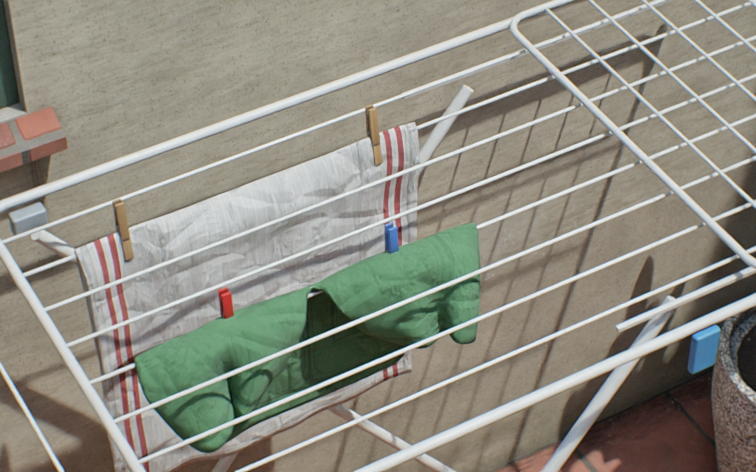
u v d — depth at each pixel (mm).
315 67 2375
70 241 2340
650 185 2866
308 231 2249
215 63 2289
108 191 2323
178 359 1977
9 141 2174
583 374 1969
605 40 2621
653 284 3023
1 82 2171
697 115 2823
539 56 2333
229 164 2399
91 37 2172
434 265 2076
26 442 2512
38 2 2106
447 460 3023
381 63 2429
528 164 2210
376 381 2529
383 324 2092
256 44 2304
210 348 1980
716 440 3011
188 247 2156
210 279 2209
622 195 2846
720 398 2919
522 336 2929
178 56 2253
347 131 2471
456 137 2584
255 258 2227
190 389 1958
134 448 2358
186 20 2227
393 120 2502
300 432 2792
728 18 2727
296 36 2329
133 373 2280
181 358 1977
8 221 2271
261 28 2293
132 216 2368
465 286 2090
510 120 2619
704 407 3197
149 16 2196
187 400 1984
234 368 2013
